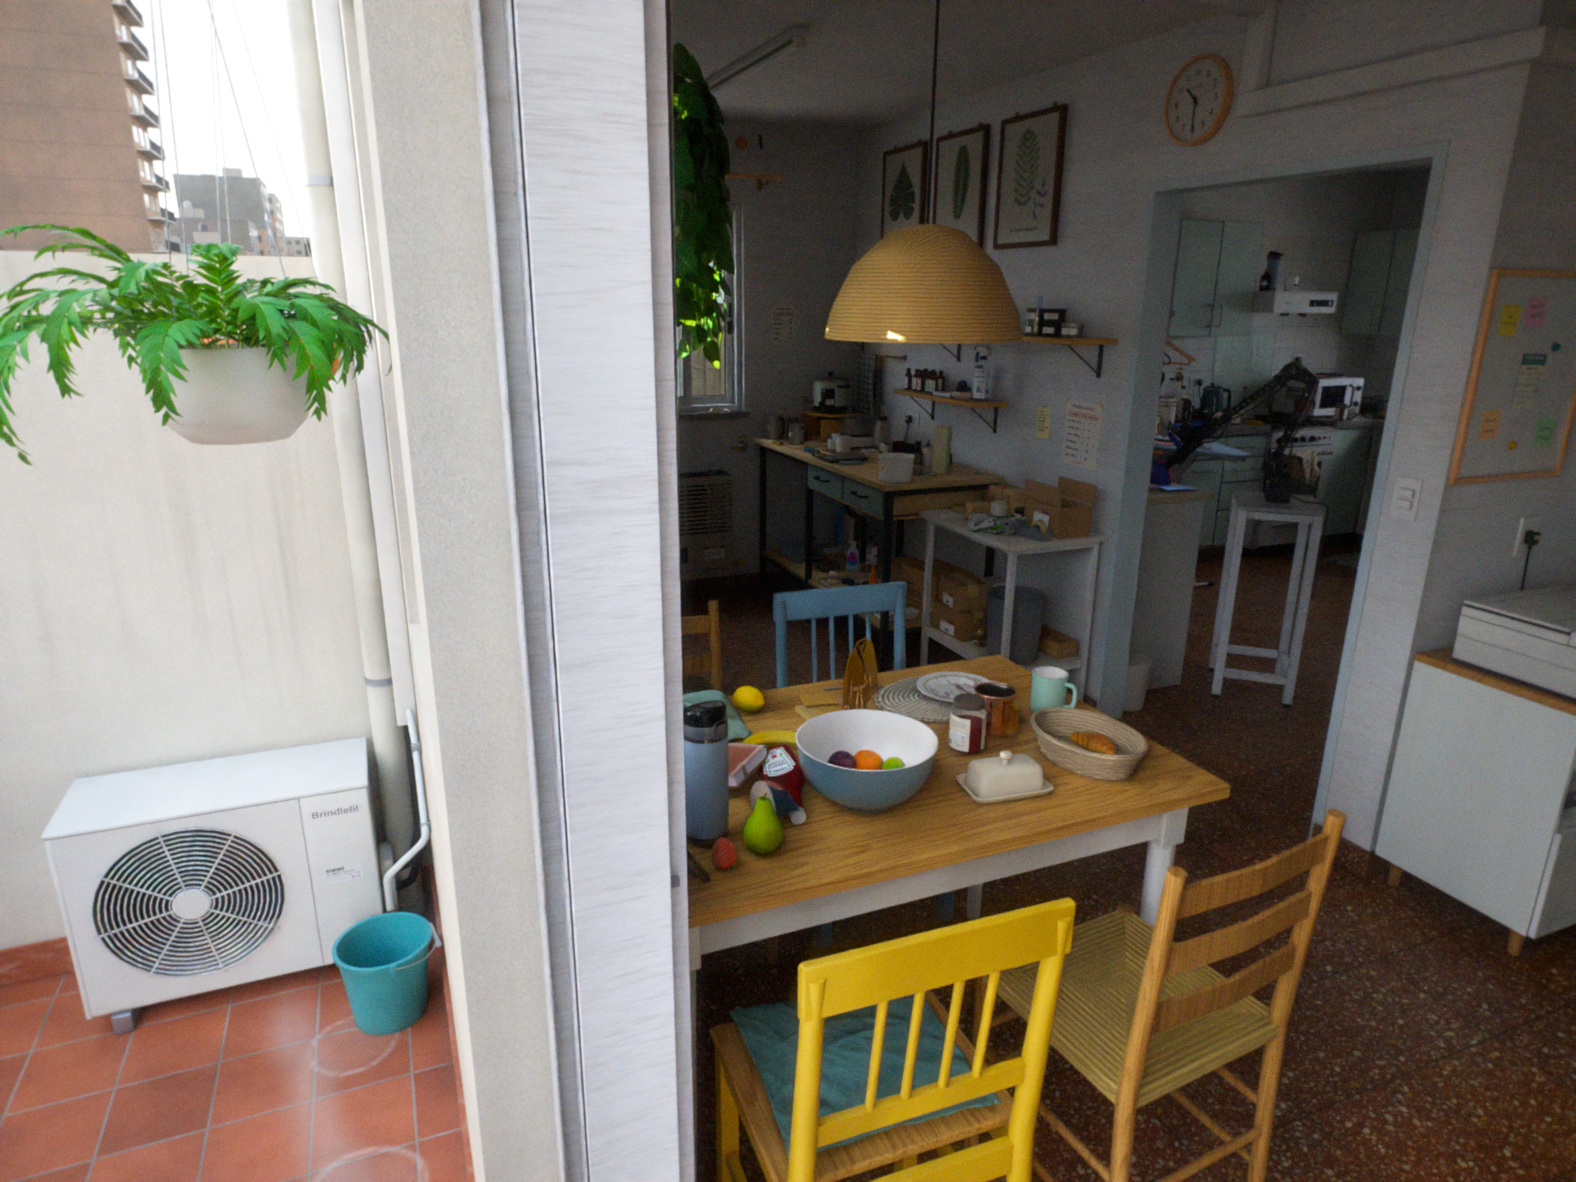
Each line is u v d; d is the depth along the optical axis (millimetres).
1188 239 6020
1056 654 3994
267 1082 2159
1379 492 2786
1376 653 2852
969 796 1889
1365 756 2920
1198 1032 1699
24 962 2449
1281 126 2958
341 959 2314
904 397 5216
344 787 2354
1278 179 3054
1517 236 2469
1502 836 2577
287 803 2314
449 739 969
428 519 905
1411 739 2783
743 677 4479
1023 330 4217
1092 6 3049
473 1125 1416
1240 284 6274
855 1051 1586
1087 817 1816
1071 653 4027
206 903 2292
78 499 2240
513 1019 1084
